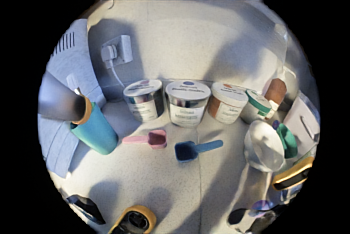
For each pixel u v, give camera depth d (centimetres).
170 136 15.9
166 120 19.0
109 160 10.9
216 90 15.4
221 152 13.2
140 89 15.2
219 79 22.4
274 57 10.7
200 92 14.2
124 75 21.9
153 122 18.5
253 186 7.1
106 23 6.9
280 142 7.7
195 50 17.1
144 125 17.7
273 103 14.7
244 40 11.8
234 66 18.6
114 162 10.9
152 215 5.0
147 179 9.8
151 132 14.2
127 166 10.9
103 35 9.9
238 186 8.1
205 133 16.5
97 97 18.2
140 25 11.2
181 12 9.2
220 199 7.2
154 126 17.6
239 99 13.3
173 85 16.2
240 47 13.9
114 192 6.9
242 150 13.0
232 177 9.6
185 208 6.7
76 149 9.7
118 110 21.6
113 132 13.2
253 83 20.9
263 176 7.7
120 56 14.1
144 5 6.3
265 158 9.7
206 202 7.2
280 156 6.3
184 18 10.6
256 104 13.9
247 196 6.2
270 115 17.1
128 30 11.6
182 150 13.6
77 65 7.2
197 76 22.5
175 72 22.0
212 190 8.6
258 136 13.0
